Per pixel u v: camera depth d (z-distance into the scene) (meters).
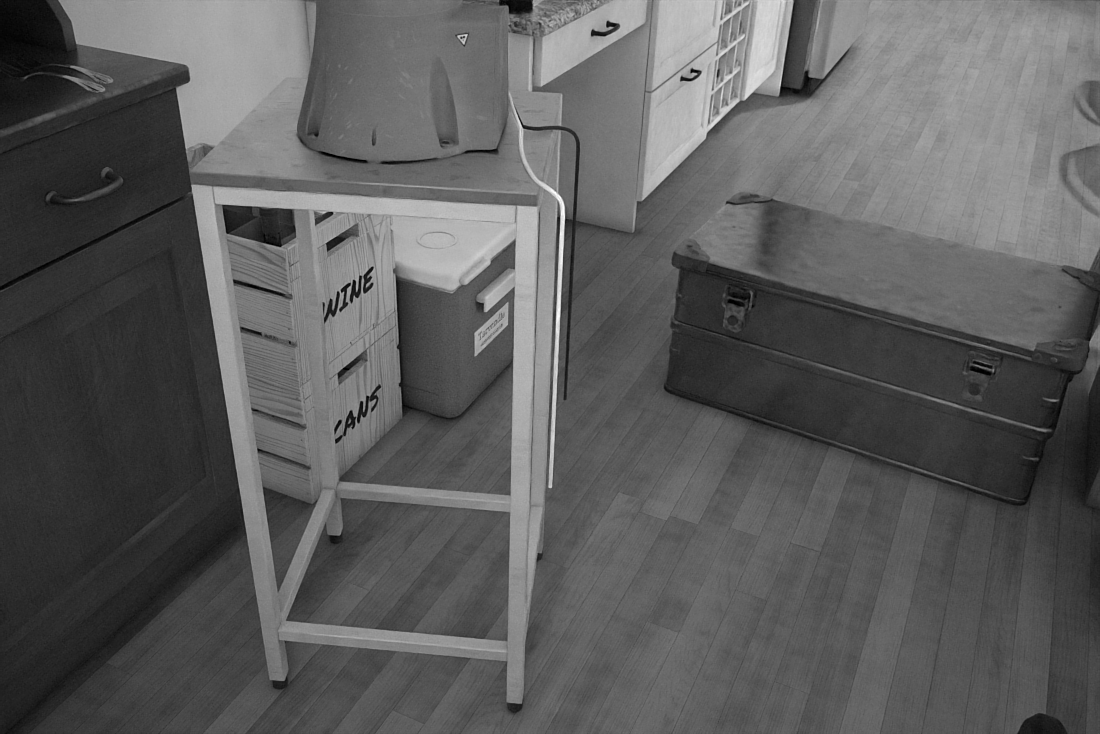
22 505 1.441
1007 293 2.077
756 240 2.255
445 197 1.153
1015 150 3.809
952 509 2.046
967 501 2.068
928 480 2.122
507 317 2.359
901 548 1.944
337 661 1.674
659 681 1.659
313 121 1.244
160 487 1.699
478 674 1.660
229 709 1.588
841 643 1.739
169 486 1.719
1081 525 2.016
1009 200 3.401
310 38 2.444
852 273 2.133
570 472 2.110
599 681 1.655
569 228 3.116
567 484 2.077
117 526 1.629
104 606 1.665
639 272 2.881
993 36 5.220
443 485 2.063
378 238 1.974
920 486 2.105
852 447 2.191
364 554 1.888
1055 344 1.904
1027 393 1.948
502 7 1.224
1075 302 2.053
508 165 1.209
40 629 1.532
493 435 2.211
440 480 2.076
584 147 3.032
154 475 1.678
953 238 3.135
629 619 1.771
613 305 2.715
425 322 2.142
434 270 2.075
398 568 1.860
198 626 1.729
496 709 1.603
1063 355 1.872
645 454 2.169
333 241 1.941
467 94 1.219
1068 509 2.056
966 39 5.154
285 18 2.356
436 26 1.178
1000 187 3.496
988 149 3.810
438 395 2.226
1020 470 2.026
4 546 1.431
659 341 2.565
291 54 2.408
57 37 1.522
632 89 2.882
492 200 1.150
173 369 1.656
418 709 1.598
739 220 2.343
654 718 1.597
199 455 1.780
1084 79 4.618
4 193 1.286
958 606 1.820
